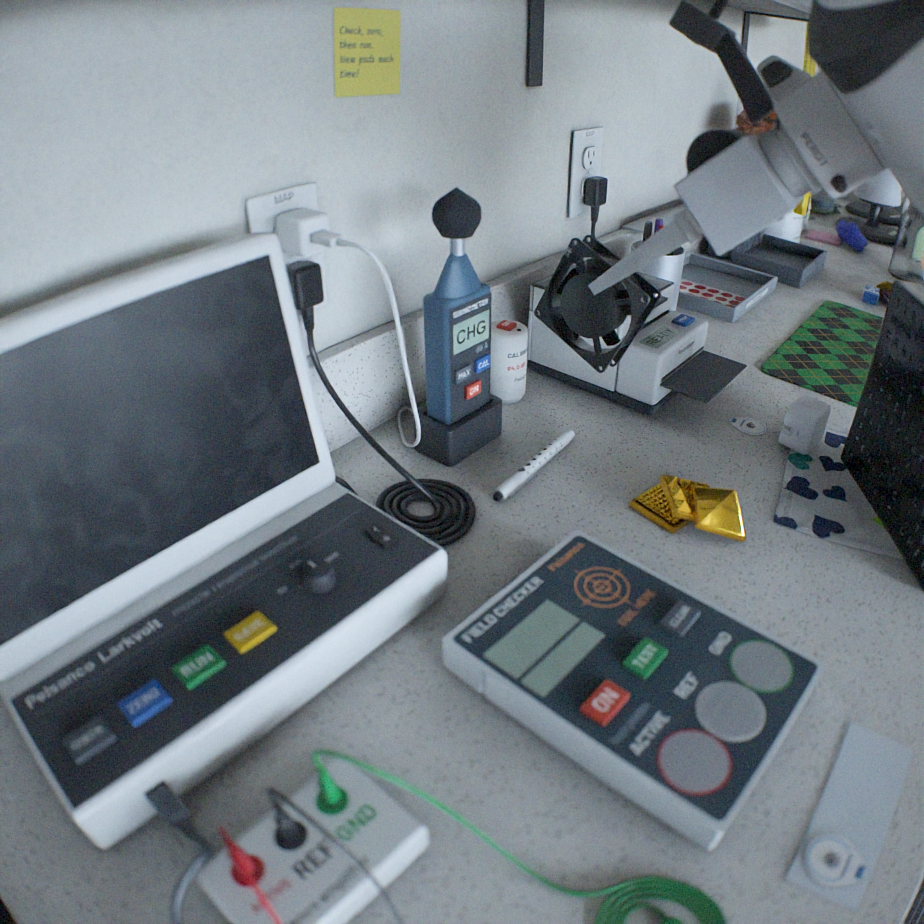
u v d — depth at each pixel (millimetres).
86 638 406
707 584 518
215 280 429
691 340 729
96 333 377
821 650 457
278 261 463
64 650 396
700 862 333
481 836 329
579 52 754
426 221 676
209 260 424
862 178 437
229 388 456
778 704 385
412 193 647
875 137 352
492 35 639
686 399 759
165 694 370
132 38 389
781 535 564
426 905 319
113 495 407
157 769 338
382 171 607
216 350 442
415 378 726
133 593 432
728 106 1128
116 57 387
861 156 418
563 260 610
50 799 352
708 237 487
